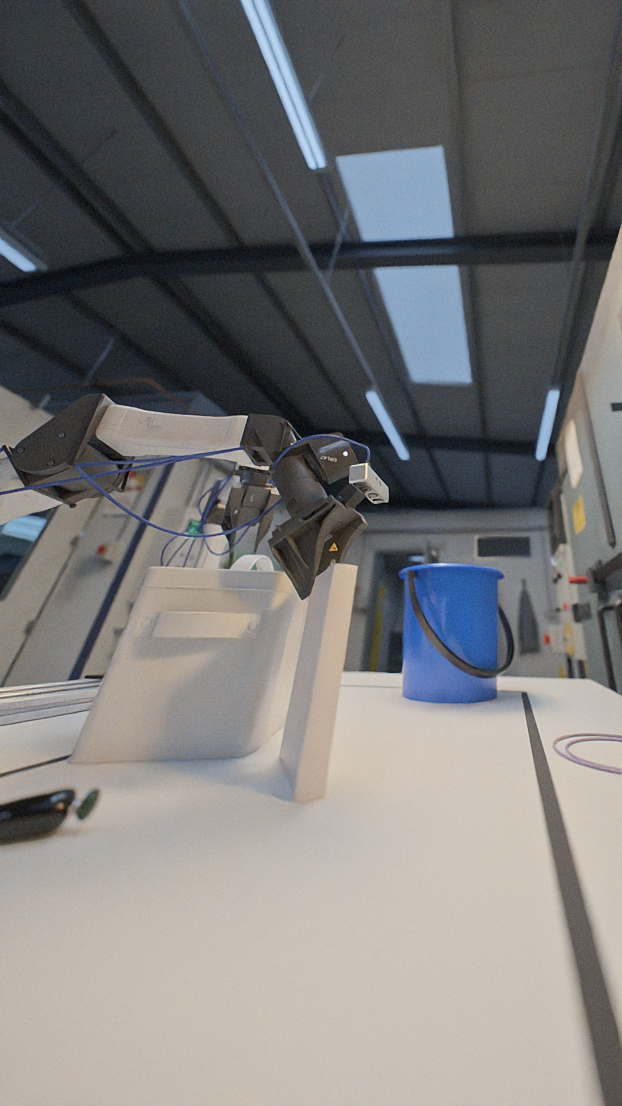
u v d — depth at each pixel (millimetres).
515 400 5648
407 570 769
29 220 3737
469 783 301
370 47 2369
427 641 702
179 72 2639
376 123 2732
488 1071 102
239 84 2648
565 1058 105
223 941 144
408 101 2586
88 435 437
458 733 454
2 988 124
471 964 135
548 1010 119
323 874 185
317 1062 104
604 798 276
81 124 3052
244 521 679
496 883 180
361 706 614
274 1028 113
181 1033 111
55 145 3184
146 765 331
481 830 229
